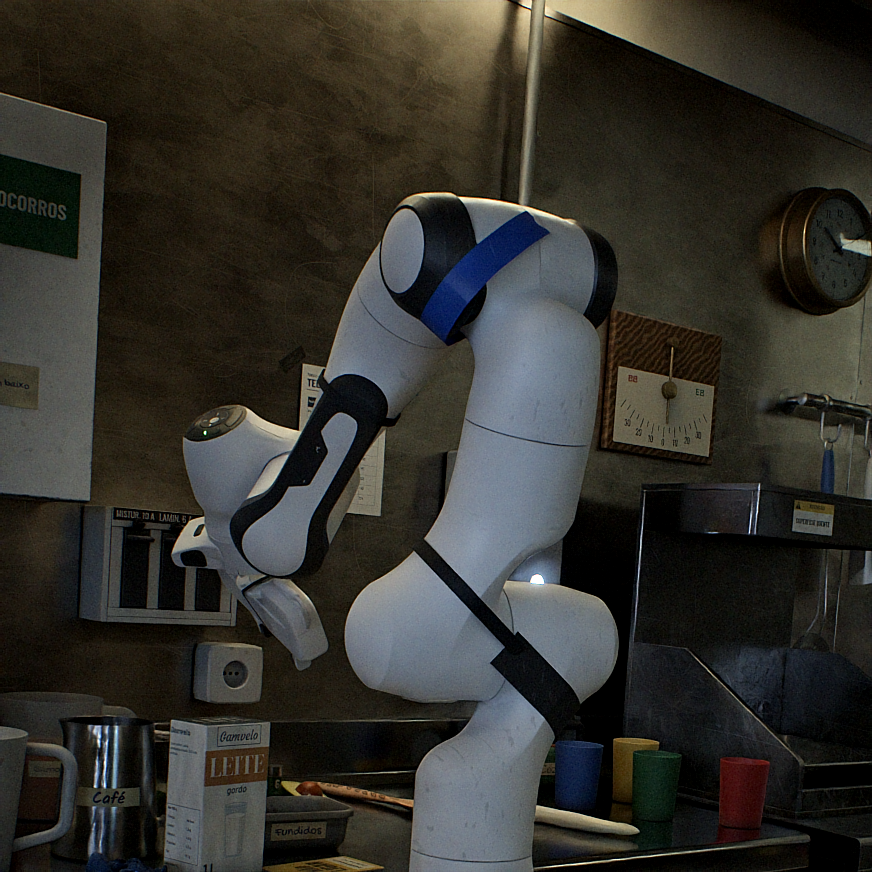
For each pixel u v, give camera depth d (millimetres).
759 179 2638
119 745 1508
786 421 2763
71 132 1663
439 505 2241
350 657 1207
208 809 1442
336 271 2073
